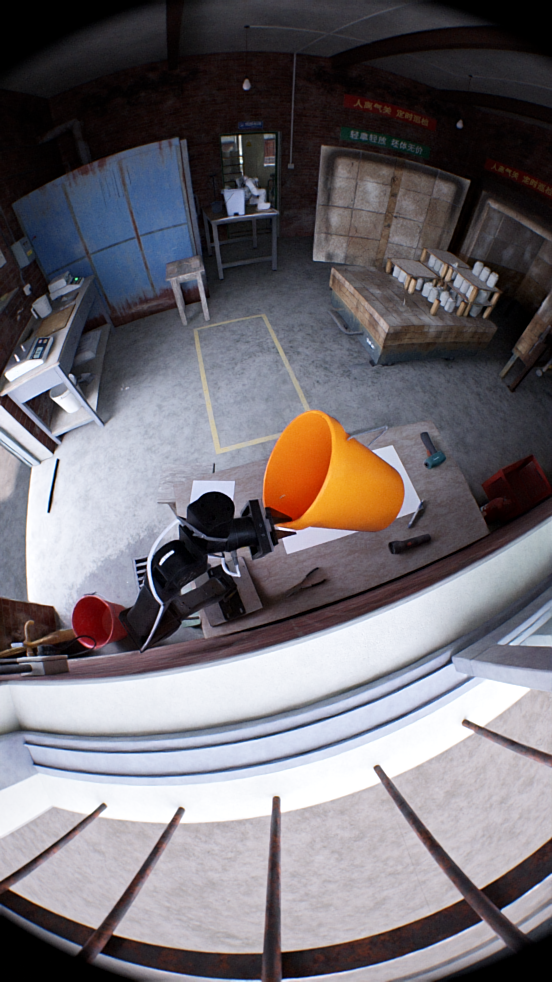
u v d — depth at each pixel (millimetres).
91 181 1092
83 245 1640
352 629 322
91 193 1203
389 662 305
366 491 577
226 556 983
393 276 2150
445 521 1057
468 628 319
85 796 187
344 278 2050
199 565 429
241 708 279
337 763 250
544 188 1547
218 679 292
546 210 1010
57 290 1706
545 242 1792
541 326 1783
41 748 191
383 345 1938
